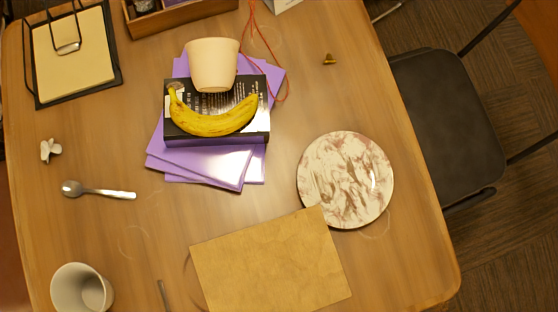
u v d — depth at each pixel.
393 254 0.801
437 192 1.136
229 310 0.753
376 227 0.813
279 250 0.789
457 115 1.190
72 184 0.792
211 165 0.797
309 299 0.768
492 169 1.166
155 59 0.878
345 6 0.941
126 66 0.870
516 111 1.741
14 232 1.016
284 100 0.870
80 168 0.806
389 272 0.791
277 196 0.818
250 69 0.854
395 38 1.791
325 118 0.866
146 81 0.863
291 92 0.876
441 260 0.802
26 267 0.745
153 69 0.871
